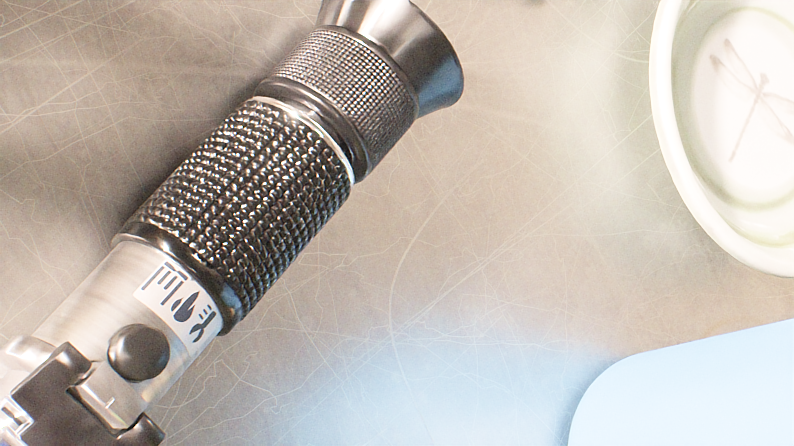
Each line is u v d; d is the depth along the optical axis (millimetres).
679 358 367
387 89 320
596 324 393
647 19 419
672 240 415
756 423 323
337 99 312
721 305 425
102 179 308
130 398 270
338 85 313
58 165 302
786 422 316
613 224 401
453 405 360
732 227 412
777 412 319
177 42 323
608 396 372
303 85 312
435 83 330
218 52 329
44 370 263
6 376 276
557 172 390
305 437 332
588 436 370
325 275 341
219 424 319
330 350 339
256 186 298
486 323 369
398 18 323
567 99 396
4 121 296
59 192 301
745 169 426
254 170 299
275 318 331
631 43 414
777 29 442
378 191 353
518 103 384
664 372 363
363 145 316
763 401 324
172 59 322
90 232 305
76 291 285
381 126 319
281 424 329
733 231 399
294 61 317
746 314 431
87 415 268
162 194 296
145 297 283
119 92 313
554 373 382
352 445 340
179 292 286
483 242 372
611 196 402
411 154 360
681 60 412
